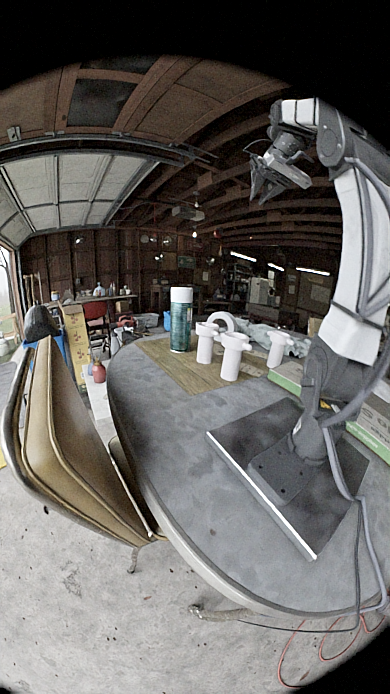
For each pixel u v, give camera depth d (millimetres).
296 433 194
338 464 116
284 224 2446
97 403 860
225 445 228
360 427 202
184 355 527
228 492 185
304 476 160
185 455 236
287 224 2383
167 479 206
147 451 243
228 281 5812
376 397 269
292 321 3756
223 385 385
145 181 2227
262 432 242
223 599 407
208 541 139
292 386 343
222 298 5532
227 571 109
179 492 190
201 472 212
